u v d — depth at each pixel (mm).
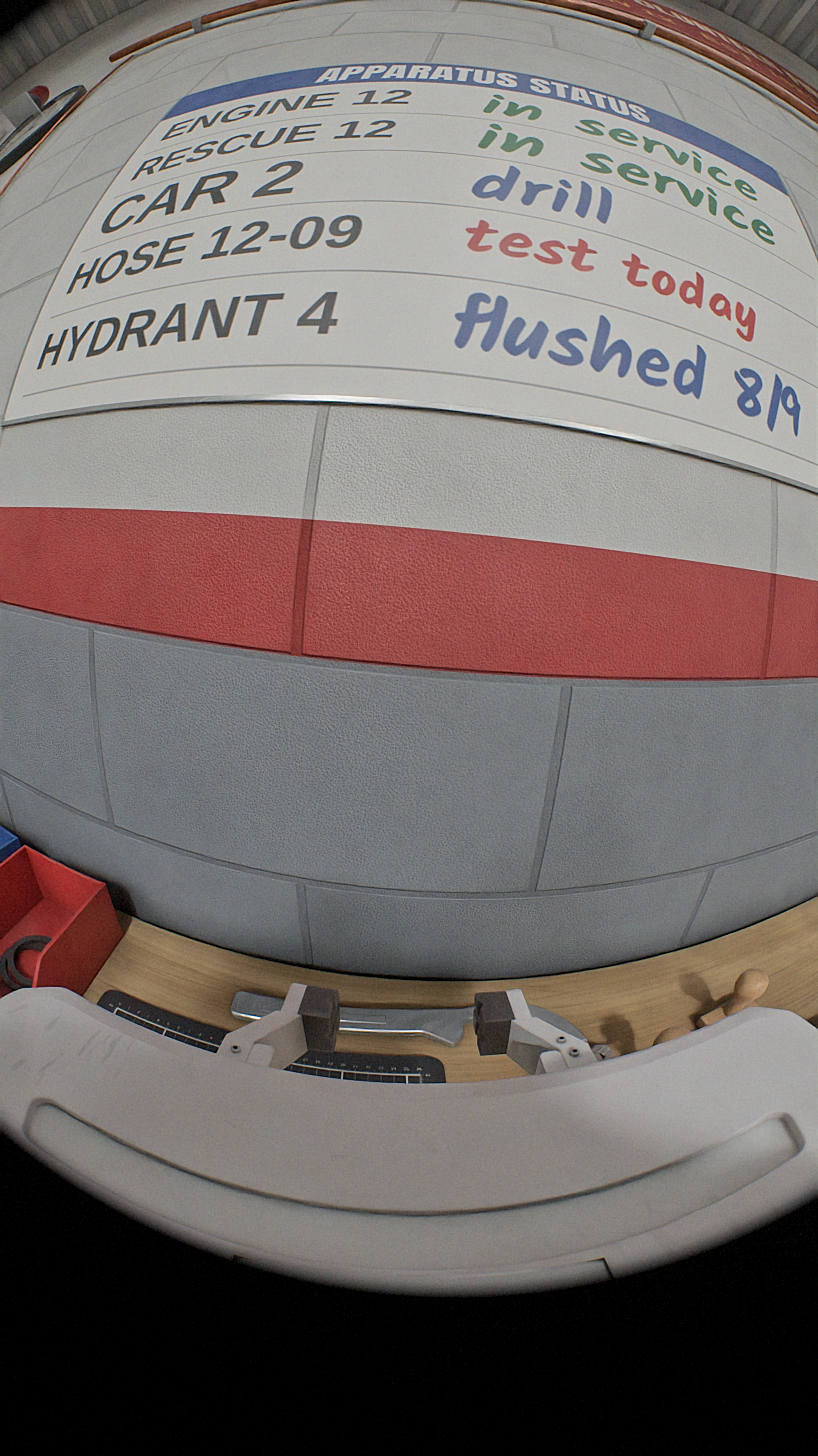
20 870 199
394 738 298
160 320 274
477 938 304
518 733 305
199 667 286
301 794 293
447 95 290
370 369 290
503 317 297
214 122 267
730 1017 54
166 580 284
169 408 282
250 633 289
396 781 298
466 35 294
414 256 291
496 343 297
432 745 300
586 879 311
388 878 298
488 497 302
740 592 319
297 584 292
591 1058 56
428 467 298
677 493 313
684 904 321
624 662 310
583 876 311
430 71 288
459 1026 227
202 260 276
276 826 291
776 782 326
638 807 313
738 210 319
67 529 274
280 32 267
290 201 281
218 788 287
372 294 289
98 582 278
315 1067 166
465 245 294
